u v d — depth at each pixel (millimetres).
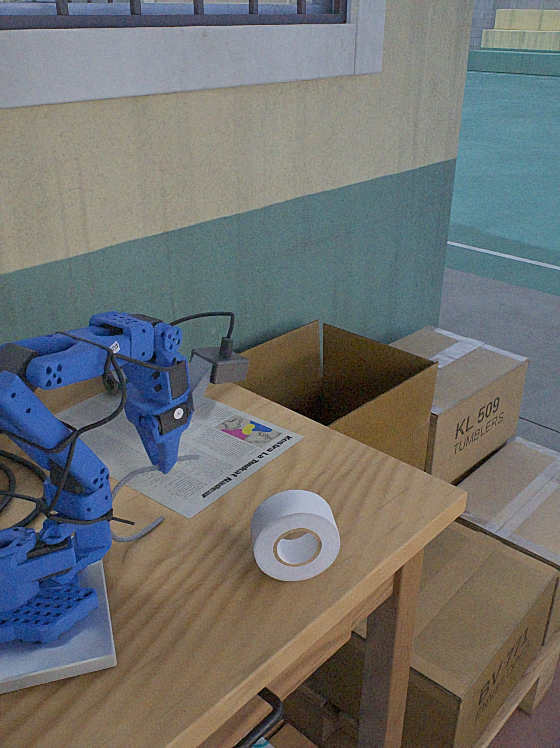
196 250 1250
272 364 1408
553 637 1416
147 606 662
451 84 1671
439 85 1636
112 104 1043
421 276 1842
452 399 1449
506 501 1479
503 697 1266
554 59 14526
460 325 3134
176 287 1243
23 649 598
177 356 660
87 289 1110
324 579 694
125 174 1096
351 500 806
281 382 1438
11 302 1023
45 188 1007
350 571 704
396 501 805
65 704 569
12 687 576
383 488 826
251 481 837
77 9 1008
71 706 567
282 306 1469
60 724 553
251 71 1190
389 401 1217
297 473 852
